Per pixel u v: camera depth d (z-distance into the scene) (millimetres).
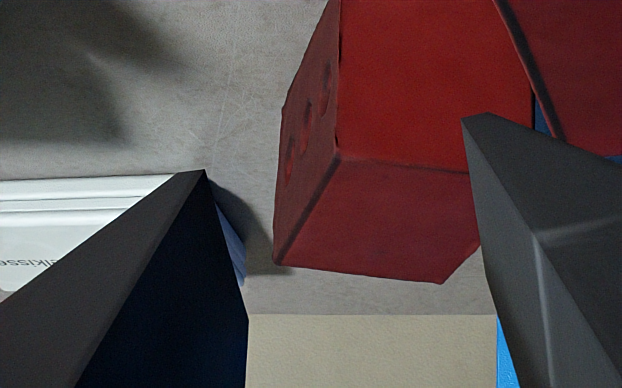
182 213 63
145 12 348
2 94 396
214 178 440
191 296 63
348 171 307
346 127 304
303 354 554
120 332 52
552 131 284
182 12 347
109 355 51
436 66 315
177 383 59
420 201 319
